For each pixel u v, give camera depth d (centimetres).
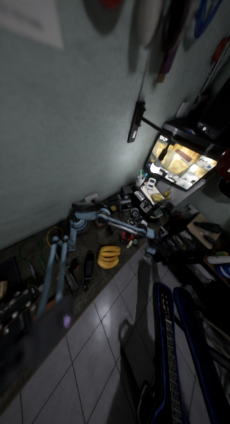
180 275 153.0
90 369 108.4
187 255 142.3
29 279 66.0
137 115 60.5
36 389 100.1
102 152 63.0
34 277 66.0
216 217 126.1
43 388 100.7
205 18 56.0
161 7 32.2
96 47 36.8
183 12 37.0
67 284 61.6
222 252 107.9
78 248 78.6
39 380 101.7
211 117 79.7
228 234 125.5
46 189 57.2
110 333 120.0
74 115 42.9
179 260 137.4
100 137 55.7
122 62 43.2
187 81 72.9
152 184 95.5
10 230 63.5
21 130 37.6
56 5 29.6
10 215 56.6
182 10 37.1
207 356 75.0
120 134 63.0
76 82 38.1
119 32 38.4
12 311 52.2
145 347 122.4
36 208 62.4
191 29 54.4
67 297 29.4
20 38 29.1
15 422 94.5
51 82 35.0
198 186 99.6
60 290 38.2
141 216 107.6
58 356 107.6
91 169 66.5
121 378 110.6
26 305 53.7
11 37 28.5
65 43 32.9
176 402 73.9
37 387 100.5
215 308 144.5
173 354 82.0
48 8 29.2
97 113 47.6
